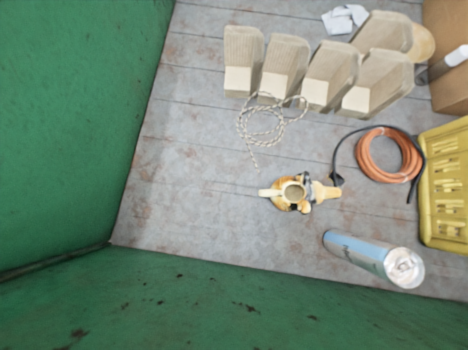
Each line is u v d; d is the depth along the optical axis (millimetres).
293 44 326
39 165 213
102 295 193
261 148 402
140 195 384
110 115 312
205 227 371
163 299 203
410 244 366
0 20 164
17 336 130
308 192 306
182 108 424
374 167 366
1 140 177
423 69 447
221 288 249
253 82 373
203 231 367
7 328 135
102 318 160
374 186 389
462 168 314
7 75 174
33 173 208
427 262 360
